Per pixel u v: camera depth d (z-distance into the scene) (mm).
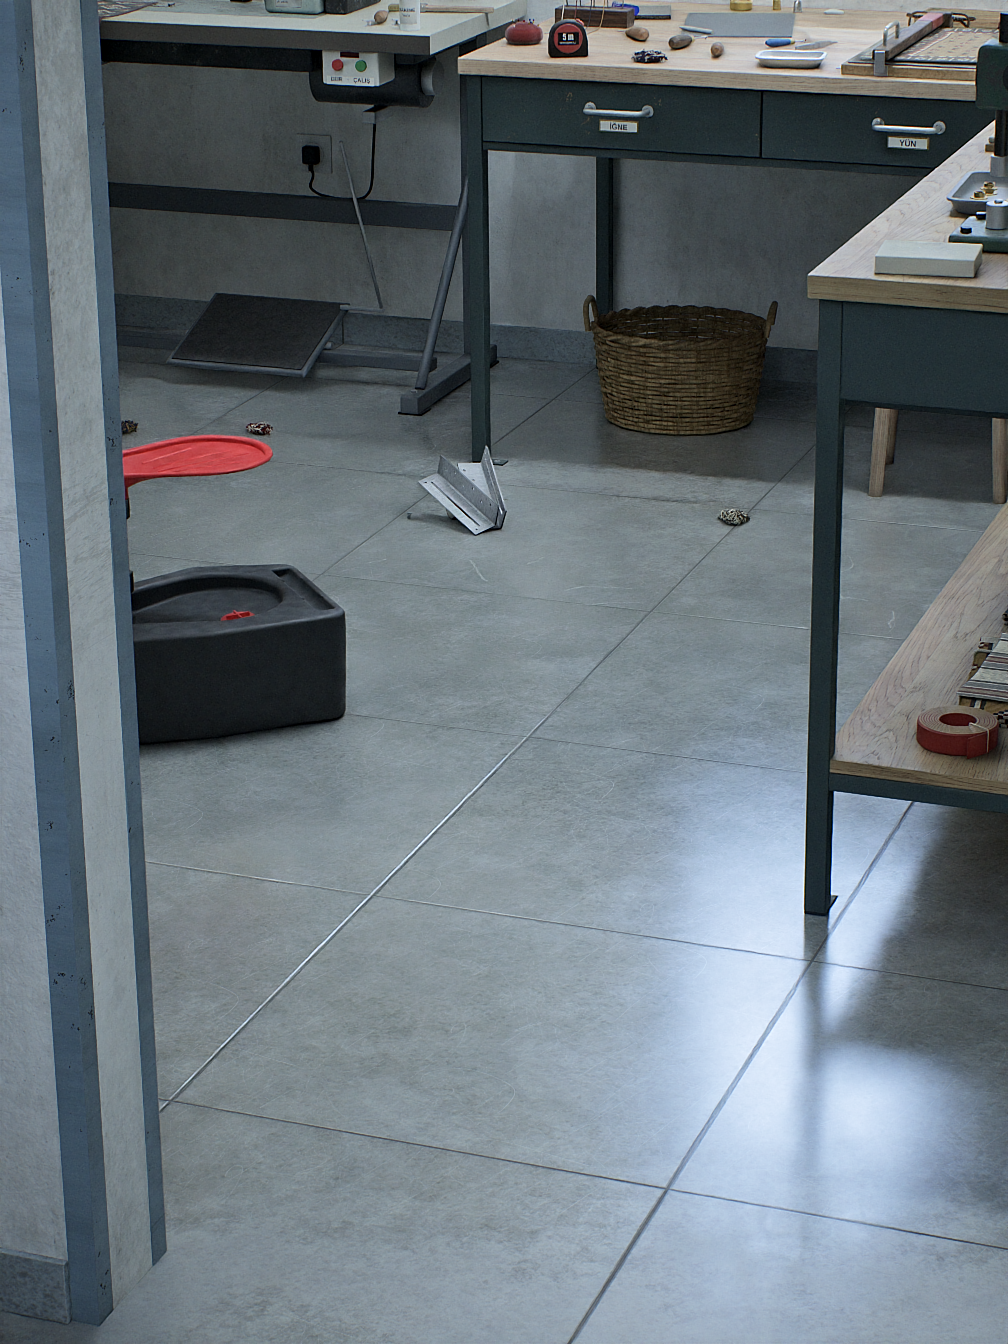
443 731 4619
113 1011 3049
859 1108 3507
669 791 4391
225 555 5423
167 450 4663
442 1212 3300
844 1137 3444
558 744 4565
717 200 6419
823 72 5475
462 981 3824
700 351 6025
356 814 4324
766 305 6458
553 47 5646
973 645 4307
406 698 4751
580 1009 3748
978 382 3680
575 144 5652
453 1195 3333
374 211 6553
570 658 4911
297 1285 3166
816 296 3703
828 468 3783
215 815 4326
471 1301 3134
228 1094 3554
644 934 3946
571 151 5665
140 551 5449
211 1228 3274
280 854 4196
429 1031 3698
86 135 2792
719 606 5140
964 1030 3686
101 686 2945
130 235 6935
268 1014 3745
